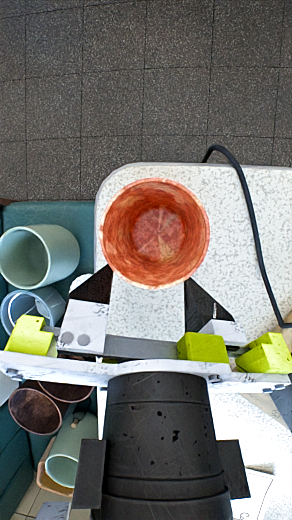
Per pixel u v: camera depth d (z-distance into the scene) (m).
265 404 0.236
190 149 0.886
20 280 0.434
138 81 0.857
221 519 0.057
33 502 0.684
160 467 0.063
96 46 0.848
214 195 0.217
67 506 0.065
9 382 0.600
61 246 0.431
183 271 0.154
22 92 0.919
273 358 0.108
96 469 0.068
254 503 0.288
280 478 0.263
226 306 0.237
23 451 0.664
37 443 0.705
